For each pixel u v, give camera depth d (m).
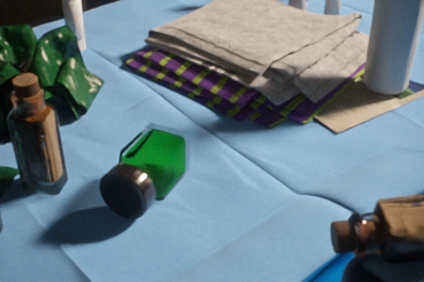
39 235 0.414
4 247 0.404
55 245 0.405
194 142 0.507
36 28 0.710
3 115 0.475
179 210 0.438
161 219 0.429
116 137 0.516
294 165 0.483
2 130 0.484
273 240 0.392
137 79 0.596
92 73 0.563
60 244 0.405
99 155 0.494
